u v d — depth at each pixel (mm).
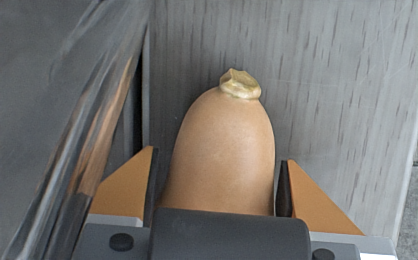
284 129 301
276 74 290
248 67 288
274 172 311
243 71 279
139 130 316
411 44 284
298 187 279
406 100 295
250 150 272
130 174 267
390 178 313
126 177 265
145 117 299
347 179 313
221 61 287
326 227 258
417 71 289
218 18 279
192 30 281
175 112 297
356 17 278
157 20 279
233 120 270
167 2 275
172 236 189
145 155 281
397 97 295
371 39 283
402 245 1429
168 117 299
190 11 277
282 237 195
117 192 256
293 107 297
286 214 270
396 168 310
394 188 315
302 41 283
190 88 292
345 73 290
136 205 251
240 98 274
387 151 306
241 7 276
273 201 291
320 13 278
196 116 273
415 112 298
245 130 271
